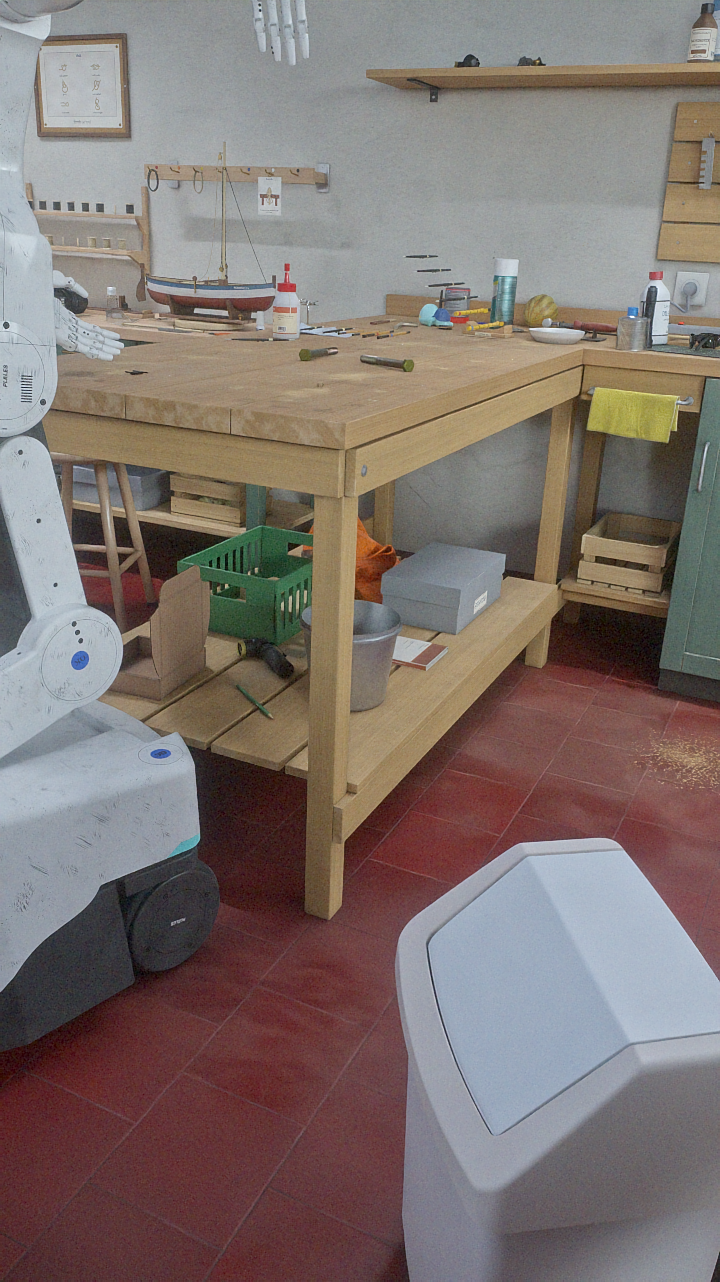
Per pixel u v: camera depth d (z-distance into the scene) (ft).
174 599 6.388
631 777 7.446
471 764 7.524
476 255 9.822
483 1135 2.700
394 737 6.110
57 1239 3.905
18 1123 4.393
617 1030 2.659
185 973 5.310
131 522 9.845
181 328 9.877
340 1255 3.894
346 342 7.700
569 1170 2.573
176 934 5.227
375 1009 5.126
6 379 4.238
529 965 3.023
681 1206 2.675
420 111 9.615
